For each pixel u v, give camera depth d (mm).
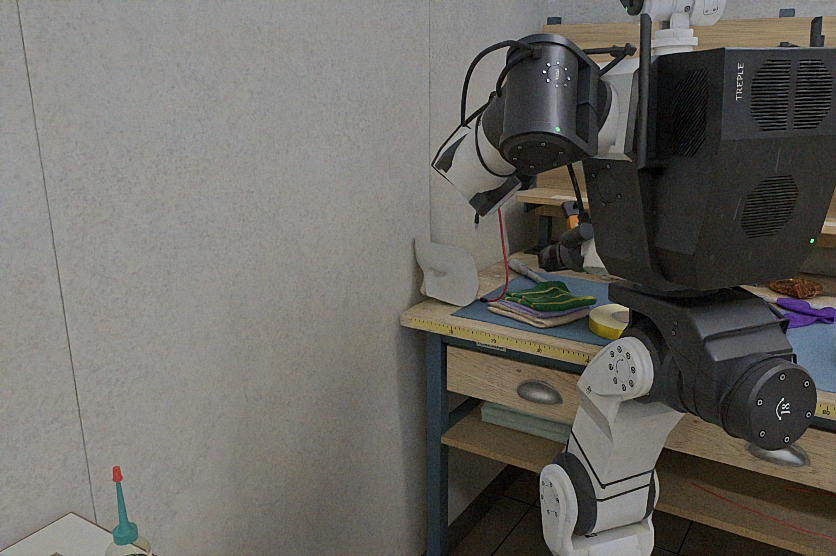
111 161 967
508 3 1870
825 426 1233
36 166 882
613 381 1076
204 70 1076
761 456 1274
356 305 1492
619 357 1055
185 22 1035
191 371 1139
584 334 1464
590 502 1226
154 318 1064
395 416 1688
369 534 1666
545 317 1515
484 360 1566
